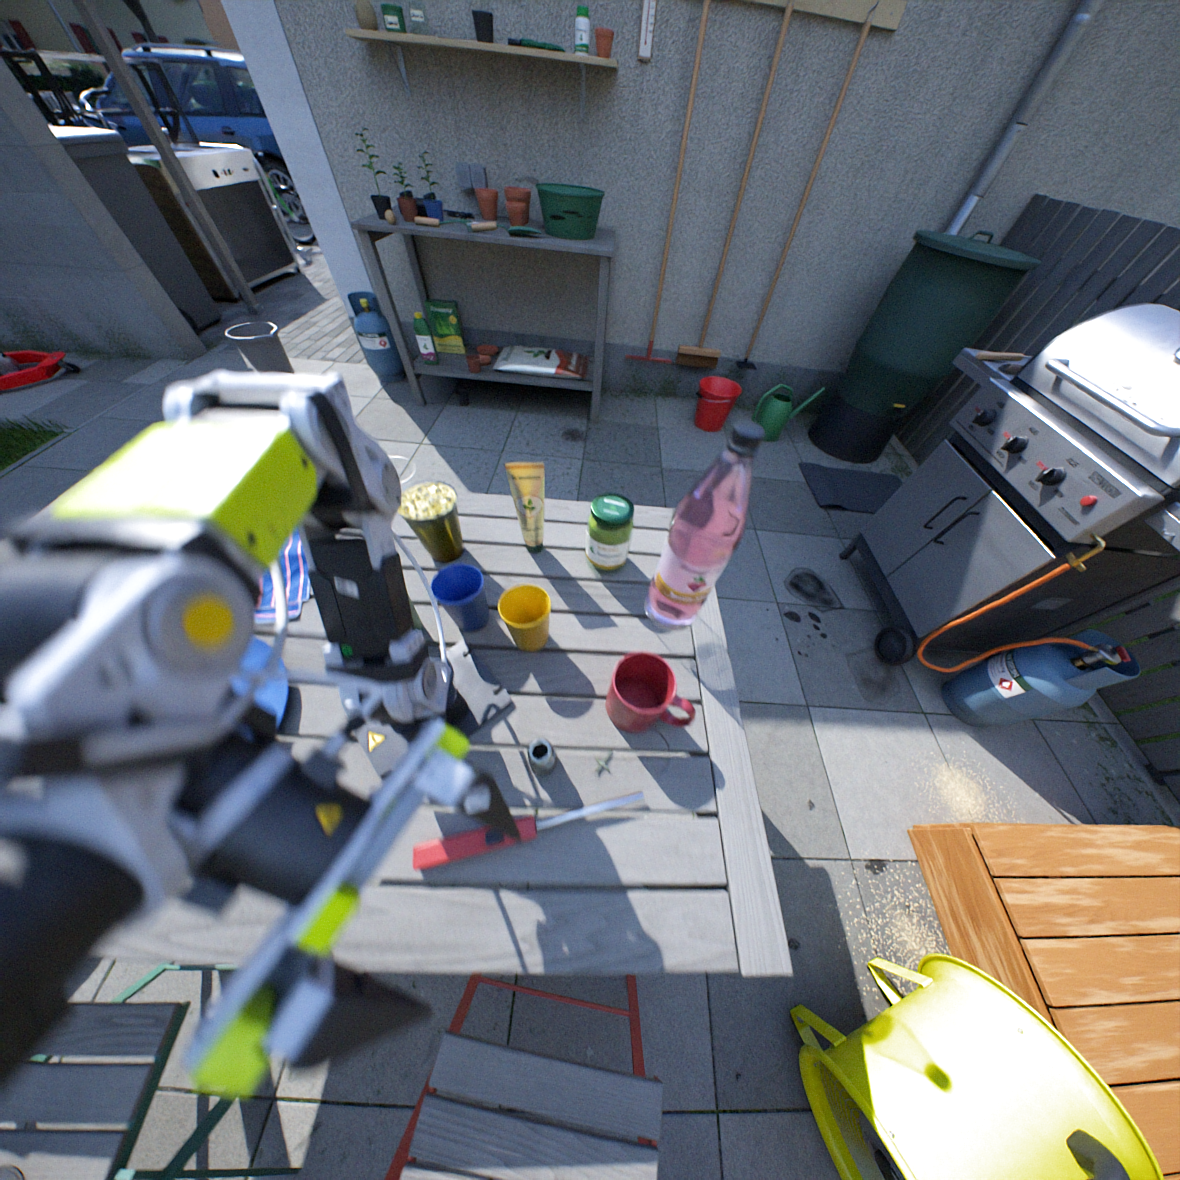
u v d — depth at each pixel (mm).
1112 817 1162
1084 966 746
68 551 132
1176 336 799
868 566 1608
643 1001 832
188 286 2538
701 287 2131
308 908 152
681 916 369
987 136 1578
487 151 1712
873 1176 607
